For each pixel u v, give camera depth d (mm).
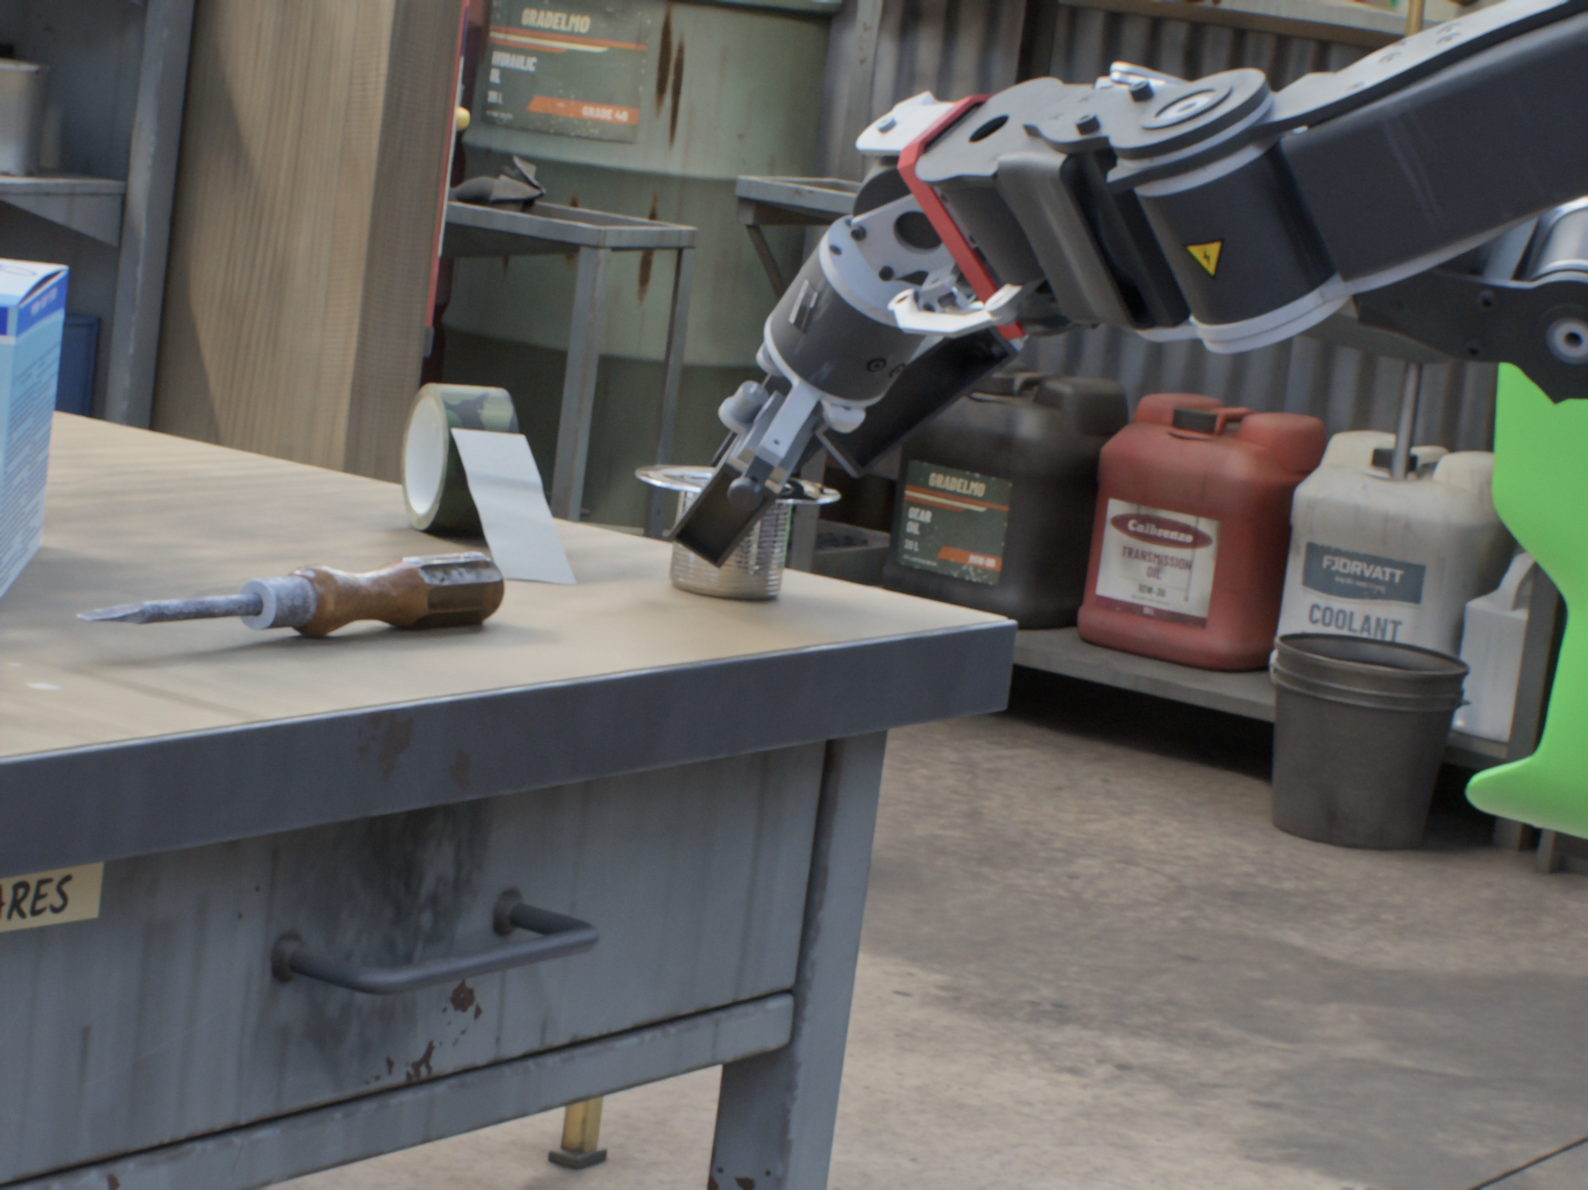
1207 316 1468
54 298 1671
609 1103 4126
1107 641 6357
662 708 1624
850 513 7216
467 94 7049
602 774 1601
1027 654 6277
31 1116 1437
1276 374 6736
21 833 1344
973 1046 4493
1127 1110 4311
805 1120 1847
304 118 4080
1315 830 5756
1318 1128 4322
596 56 6525
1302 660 5720
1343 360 6653
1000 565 6424
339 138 4058
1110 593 6345
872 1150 4070
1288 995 4873
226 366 4167
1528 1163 4279
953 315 1777
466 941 1621
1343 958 5089
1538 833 6000
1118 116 1485
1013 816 5693
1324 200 1427
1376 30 5839
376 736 1484
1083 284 1528
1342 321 5672
